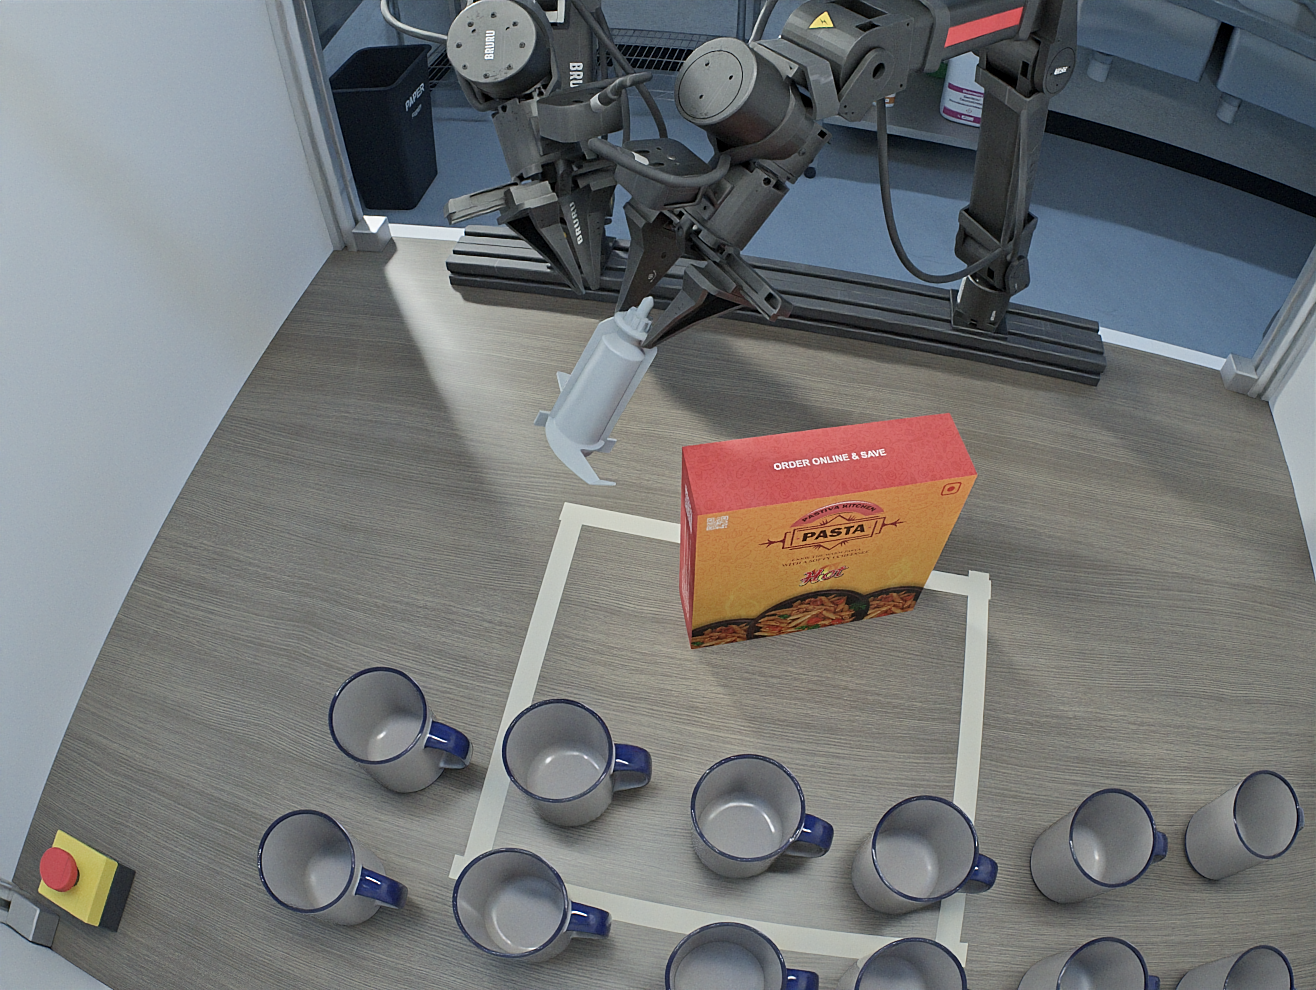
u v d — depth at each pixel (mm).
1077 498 855
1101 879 599
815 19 503
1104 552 813
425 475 873
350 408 929
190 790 656
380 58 2228
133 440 762
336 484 865
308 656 746
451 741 623
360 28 2293
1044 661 742
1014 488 863
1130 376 968
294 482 867
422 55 2147
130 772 660
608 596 790
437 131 2699
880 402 933
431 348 985
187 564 802
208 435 899
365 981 568
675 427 910
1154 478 871
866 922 606
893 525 644
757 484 603
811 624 760
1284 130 2395
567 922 536
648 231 591
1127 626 761
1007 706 717
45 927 536
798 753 698
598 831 657
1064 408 932
